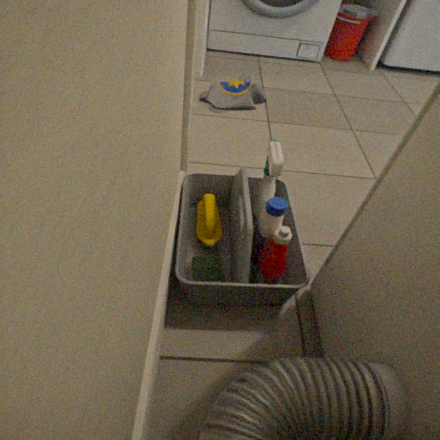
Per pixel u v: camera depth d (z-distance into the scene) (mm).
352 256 599
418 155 446
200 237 835
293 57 1870
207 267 777
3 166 97
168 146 552
